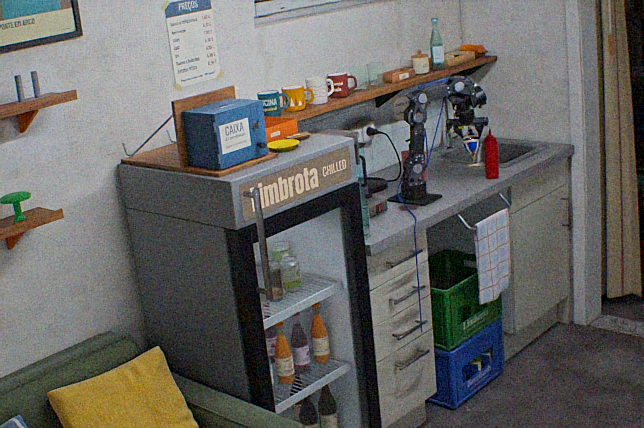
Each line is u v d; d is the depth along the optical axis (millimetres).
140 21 3022
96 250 3014
